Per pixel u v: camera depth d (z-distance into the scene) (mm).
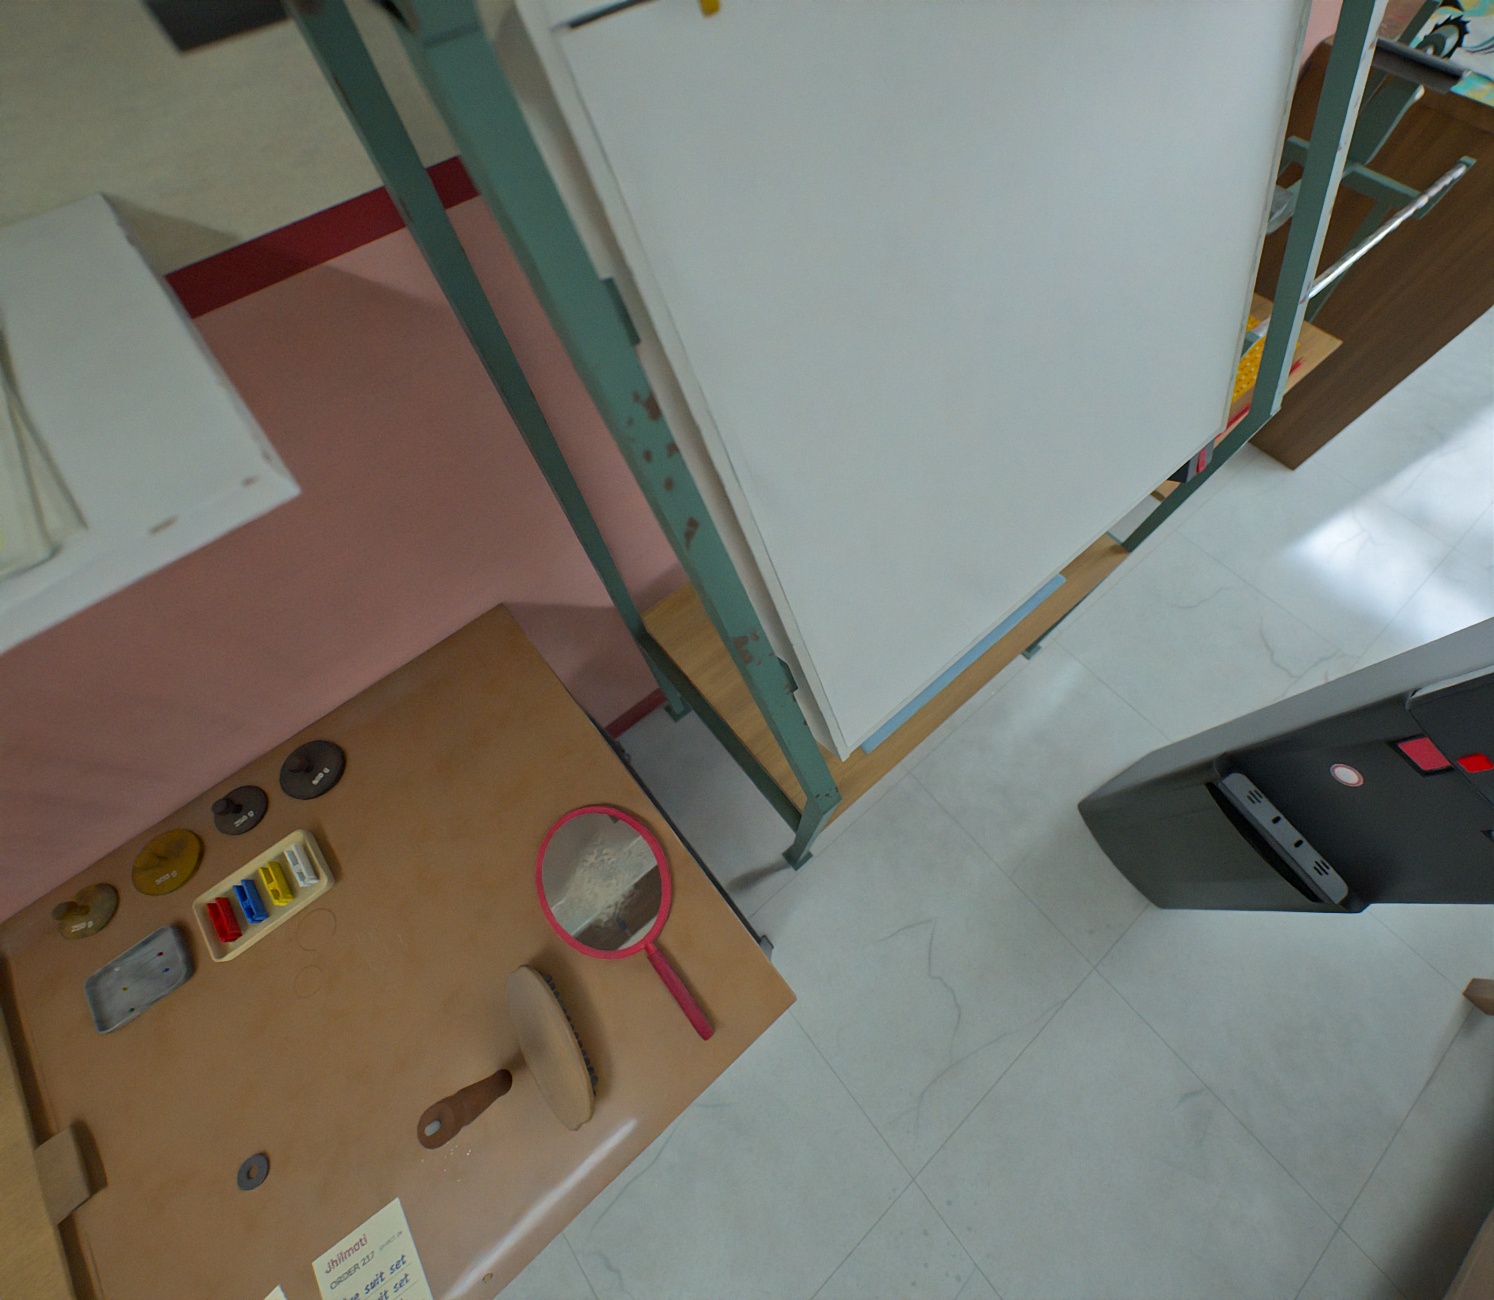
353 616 714
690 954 676
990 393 548
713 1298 1106
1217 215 632
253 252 425
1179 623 1682
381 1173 597
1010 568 695
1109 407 670
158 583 543
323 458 559
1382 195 1246
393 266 487
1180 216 597
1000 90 421
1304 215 687
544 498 780
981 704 1585
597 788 755
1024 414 589
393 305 507
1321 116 631
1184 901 1259
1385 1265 1119
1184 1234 1139
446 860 720
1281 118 624
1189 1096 1229
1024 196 473
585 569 948
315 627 690
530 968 642
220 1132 611
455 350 568
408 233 477
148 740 652
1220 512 1840
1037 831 1449
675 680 1081
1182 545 1790
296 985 666
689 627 1106
